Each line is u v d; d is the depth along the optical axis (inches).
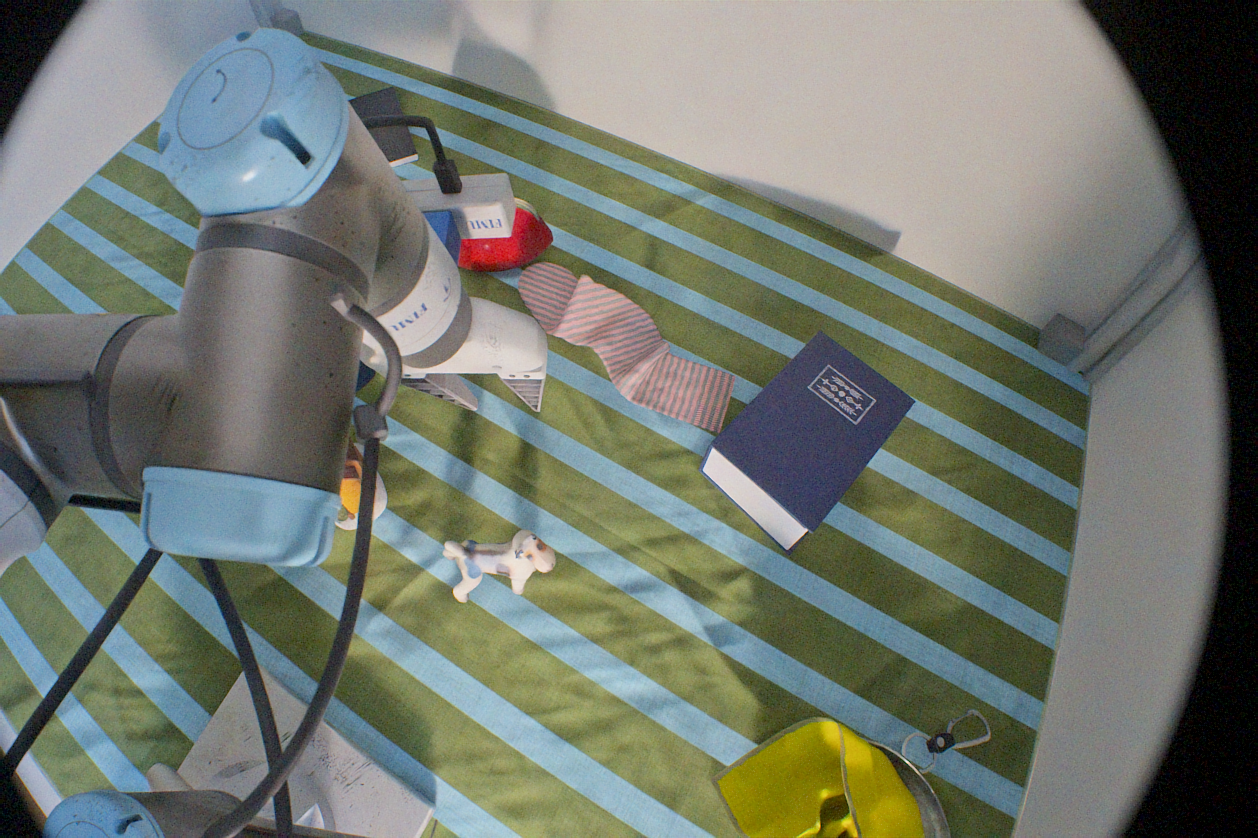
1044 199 21.25
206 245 6.79
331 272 7.24
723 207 28.63
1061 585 20.38
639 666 19.37
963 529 21.41
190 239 27.98
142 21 28.81
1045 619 19.84
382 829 16.63
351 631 6.82
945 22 18.66
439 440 23.00
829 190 26.76
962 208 23.68
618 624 19.96
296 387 6.77
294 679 19.08
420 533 21.35
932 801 16.53
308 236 7.00
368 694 18.93
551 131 31.15
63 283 26.98
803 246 27.55
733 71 24.78
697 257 27.18
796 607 20.21
